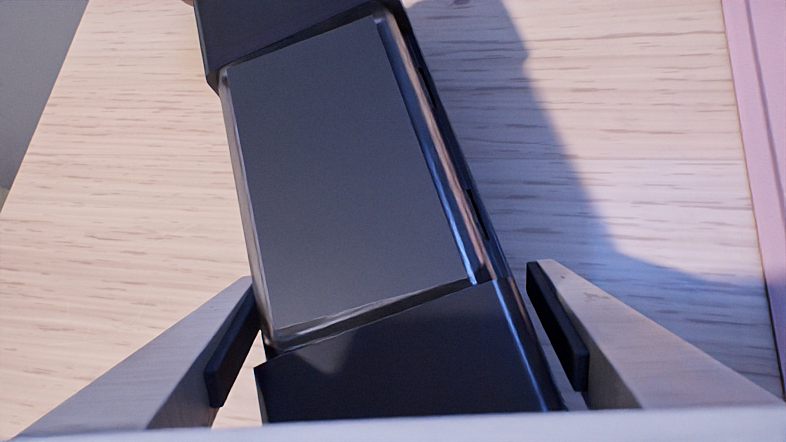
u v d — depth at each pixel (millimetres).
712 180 134
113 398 69
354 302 87
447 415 77
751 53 142
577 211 140
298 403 84
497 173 150
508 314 80
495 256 96
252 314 98
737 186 132
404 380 80
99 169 193
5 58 502
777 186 128
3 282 185
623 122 146
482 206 101
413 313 84
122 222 181
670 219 133
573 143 147
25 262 186
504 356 78
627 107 147
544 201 144
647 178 138
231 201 172
